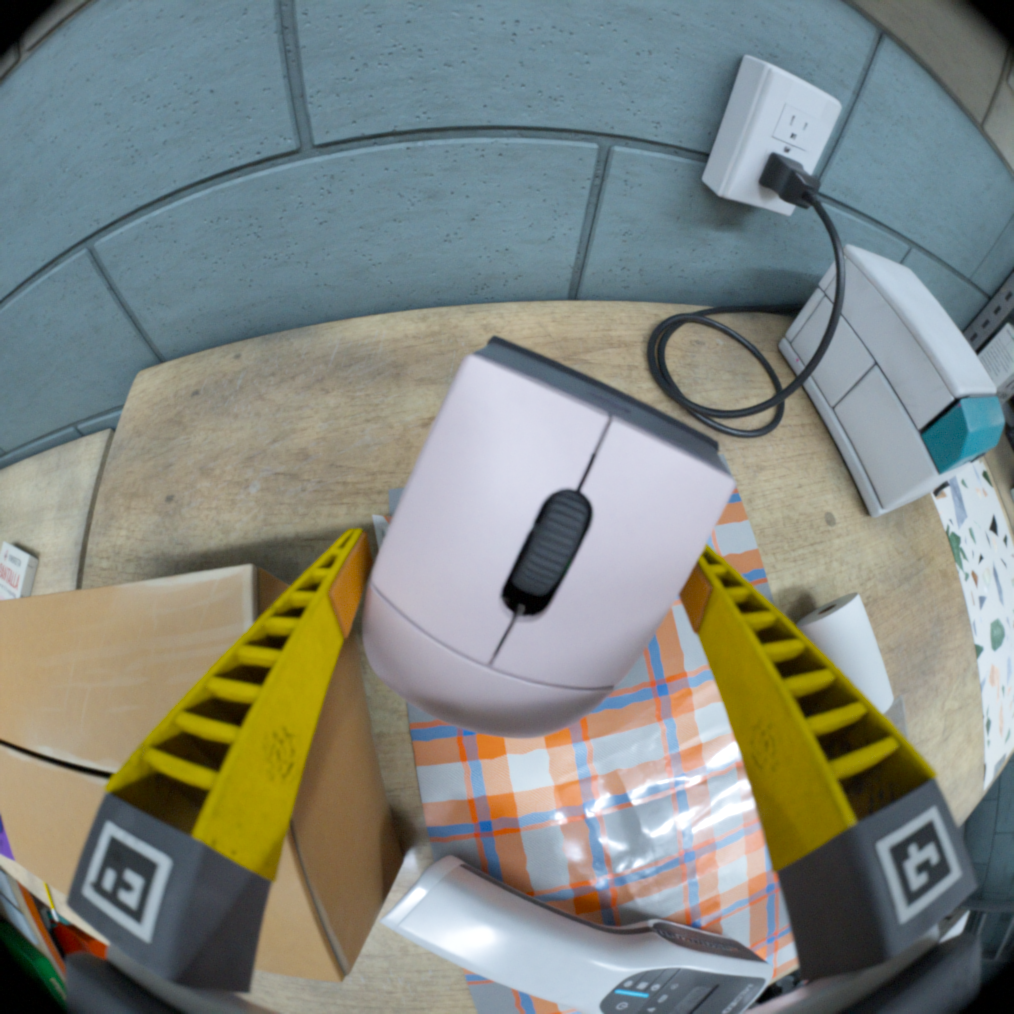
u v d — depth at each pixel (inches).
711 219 10.88
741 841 6.92
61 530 11.22
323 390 11.35
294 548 9.37
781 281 13.38
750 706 2.34
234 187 7.43
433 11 4.57
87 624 3.79
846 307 9.80
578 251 12.15
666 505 2.79
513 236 11.18
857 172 8.06
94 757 3.02
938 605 9.75
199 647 3.98
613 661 3.24
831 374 11.30
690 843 6.97
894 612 9.60
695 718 8.28
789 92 5.34
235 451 10.34
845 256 9.07
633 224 11.10
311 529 9.60
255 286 10.63
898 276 8.68
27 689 3.06
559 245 11.68
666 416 3.37
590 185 9.76
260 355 11.86
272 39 4.09
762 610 2.83
